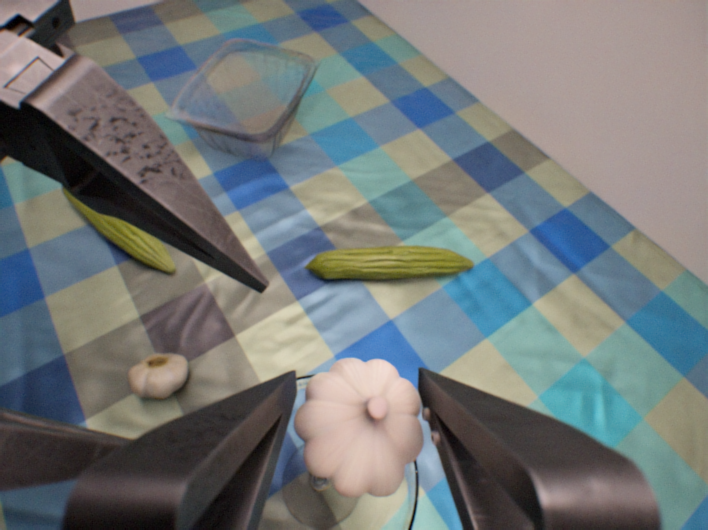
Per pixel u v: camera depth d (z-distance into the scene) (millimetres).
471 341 410
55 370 370
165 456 72
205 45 649
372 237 470
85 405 356
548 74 504
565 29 461
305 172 518
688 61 380
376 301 427
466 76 617
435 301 431
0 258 427
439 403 115
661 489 349
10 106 95
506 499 98
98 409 355
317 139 551
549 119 532
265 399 106
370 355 396
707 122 390
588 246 483
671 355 415
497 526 93
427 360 397
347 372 128
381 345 402
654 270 470
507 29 521
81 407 355
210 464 73
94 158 100
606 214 512
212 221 115
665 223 470
